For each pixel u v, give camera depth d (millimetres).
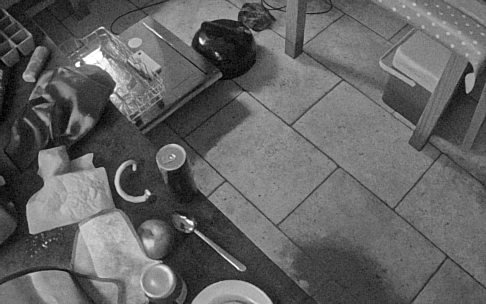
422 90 1870
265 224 1850
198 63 2082
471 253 1731
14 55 1132
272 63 2305
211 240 877
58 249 876
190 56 2119
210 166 2005
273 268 842
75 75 1035
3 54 1145
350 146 2028
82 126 1009
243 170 1987
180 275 842
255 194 1923
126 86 2038
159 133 2108
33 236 892
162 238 812
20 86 1113
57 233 894
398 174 1942
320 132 2073
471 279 1674
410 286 1680
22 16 1265
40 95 1073
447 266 1711
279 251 1787
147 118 1940
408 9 1443
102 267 808
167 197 929
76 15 2515
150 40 2191
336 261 1752
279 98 2185
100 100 1017
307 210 1874
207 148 2054
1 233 851
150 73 1960
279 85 2227
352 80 2227
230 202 1909
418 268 1716
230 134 2088
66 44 2463
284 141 2056
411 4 1427
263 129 2095
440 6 1420
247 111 2152
